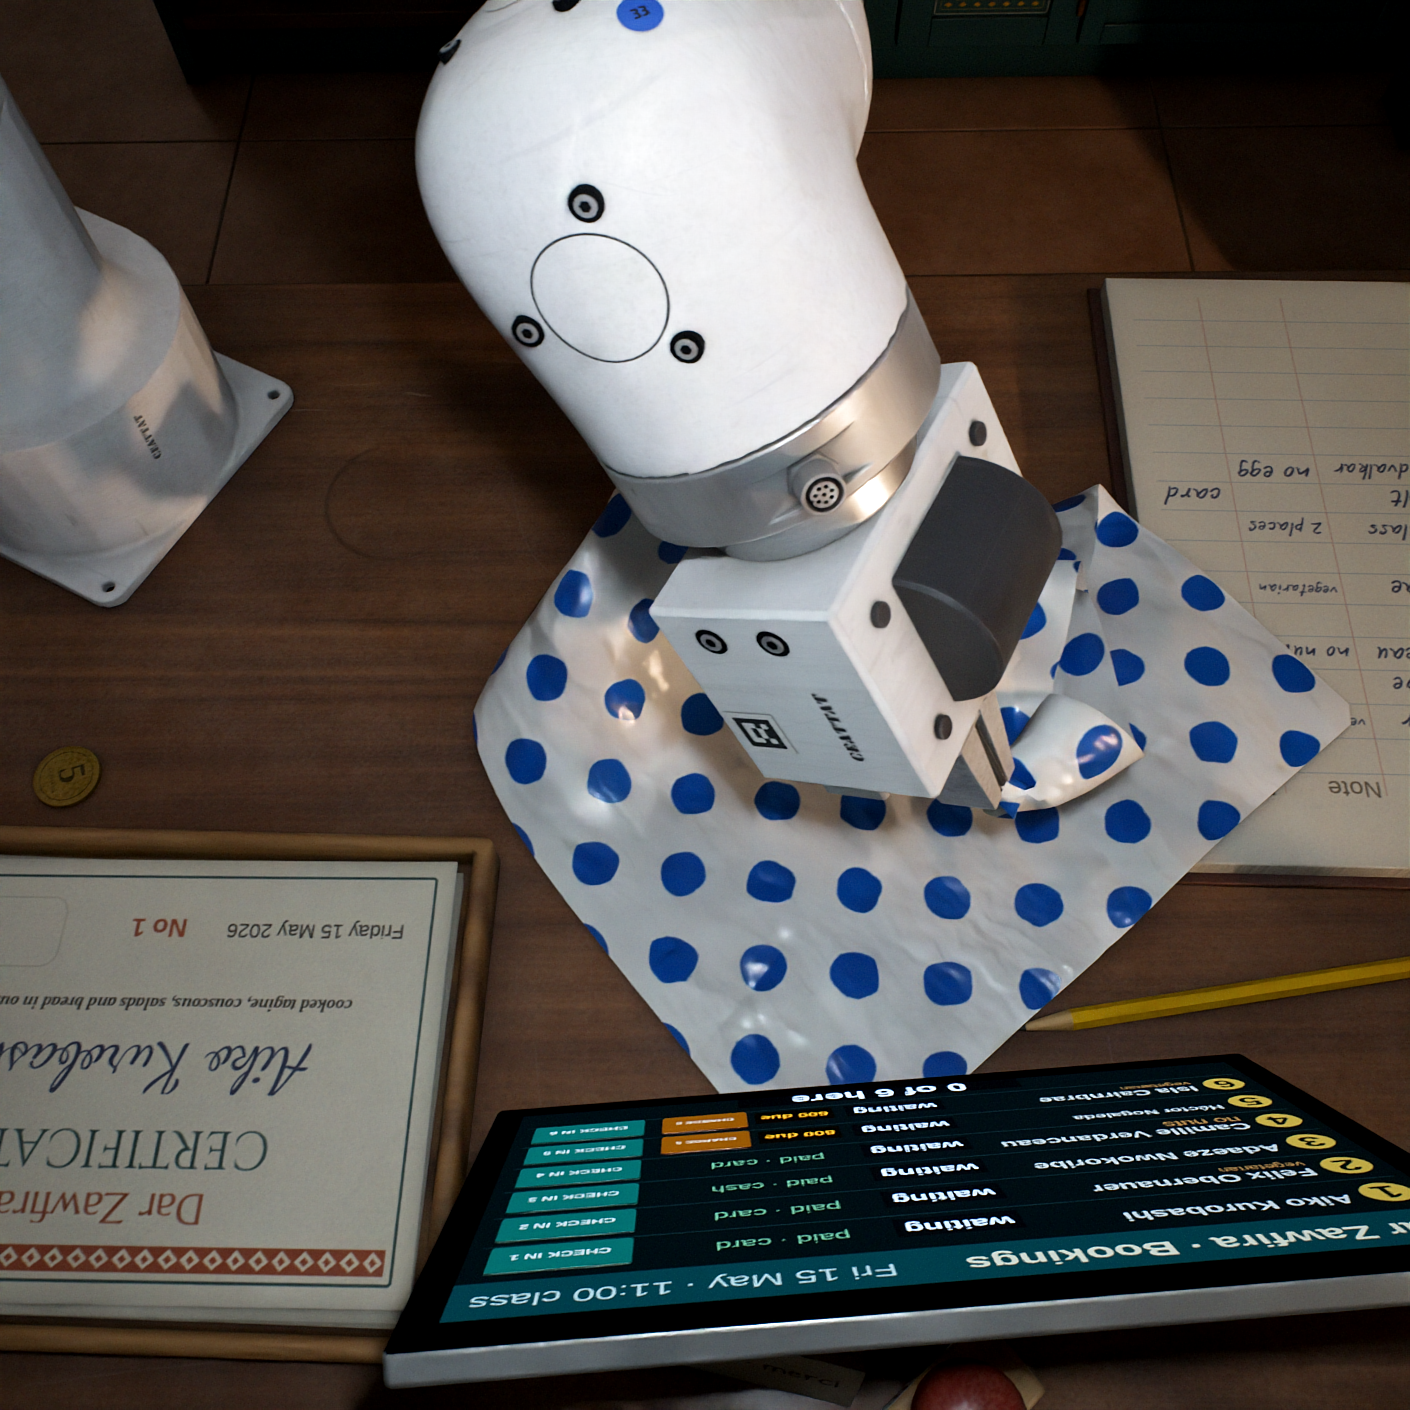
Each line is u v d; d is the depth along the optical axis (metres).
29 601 0.560
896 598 0.301
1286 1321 0.429
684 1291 0.290
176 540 0.572
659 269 0.240
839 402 0.267
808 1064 0.467
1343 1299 0.276
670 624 0.315
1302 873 0.492
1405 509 0.556
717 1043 0.470
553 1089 0.466
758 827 0.507
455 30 1.783
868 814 0.509
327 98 1.817
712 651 0.315
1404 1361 0.424
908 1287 0.284
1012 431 0.593
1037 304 0.627
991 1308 0.275
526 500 0.580
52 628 0.554
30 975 0.473
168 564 0.568
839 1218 0.326
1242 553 0.547
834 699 0.307
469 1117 0.454
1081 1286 0.278
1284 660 0.520
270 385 0.604
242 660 0.546
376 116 1.799
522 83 0.229
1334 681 0.520
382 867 0.488
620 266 0.240
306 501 0.582
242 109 1.808
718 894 0.495
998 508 0.308
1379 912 0.491
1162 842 0.491
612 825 0.507
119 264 0.543
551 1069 0.469
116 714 0.535
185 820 0.514
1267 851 0.488
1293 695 0.513
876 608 0.293
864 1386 0.423
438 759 0.524
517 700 0.508
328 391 0.609
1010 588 0.304
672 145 0.228
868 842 0.504
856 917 0.489
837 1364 0.392
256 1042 0.460
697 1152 0.384
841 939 0.485
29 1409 0.423
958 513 0.307
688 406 0.260
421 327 0.626
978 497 0.309
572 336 0.254
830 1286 0.287
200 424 0.556
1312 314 0.605
